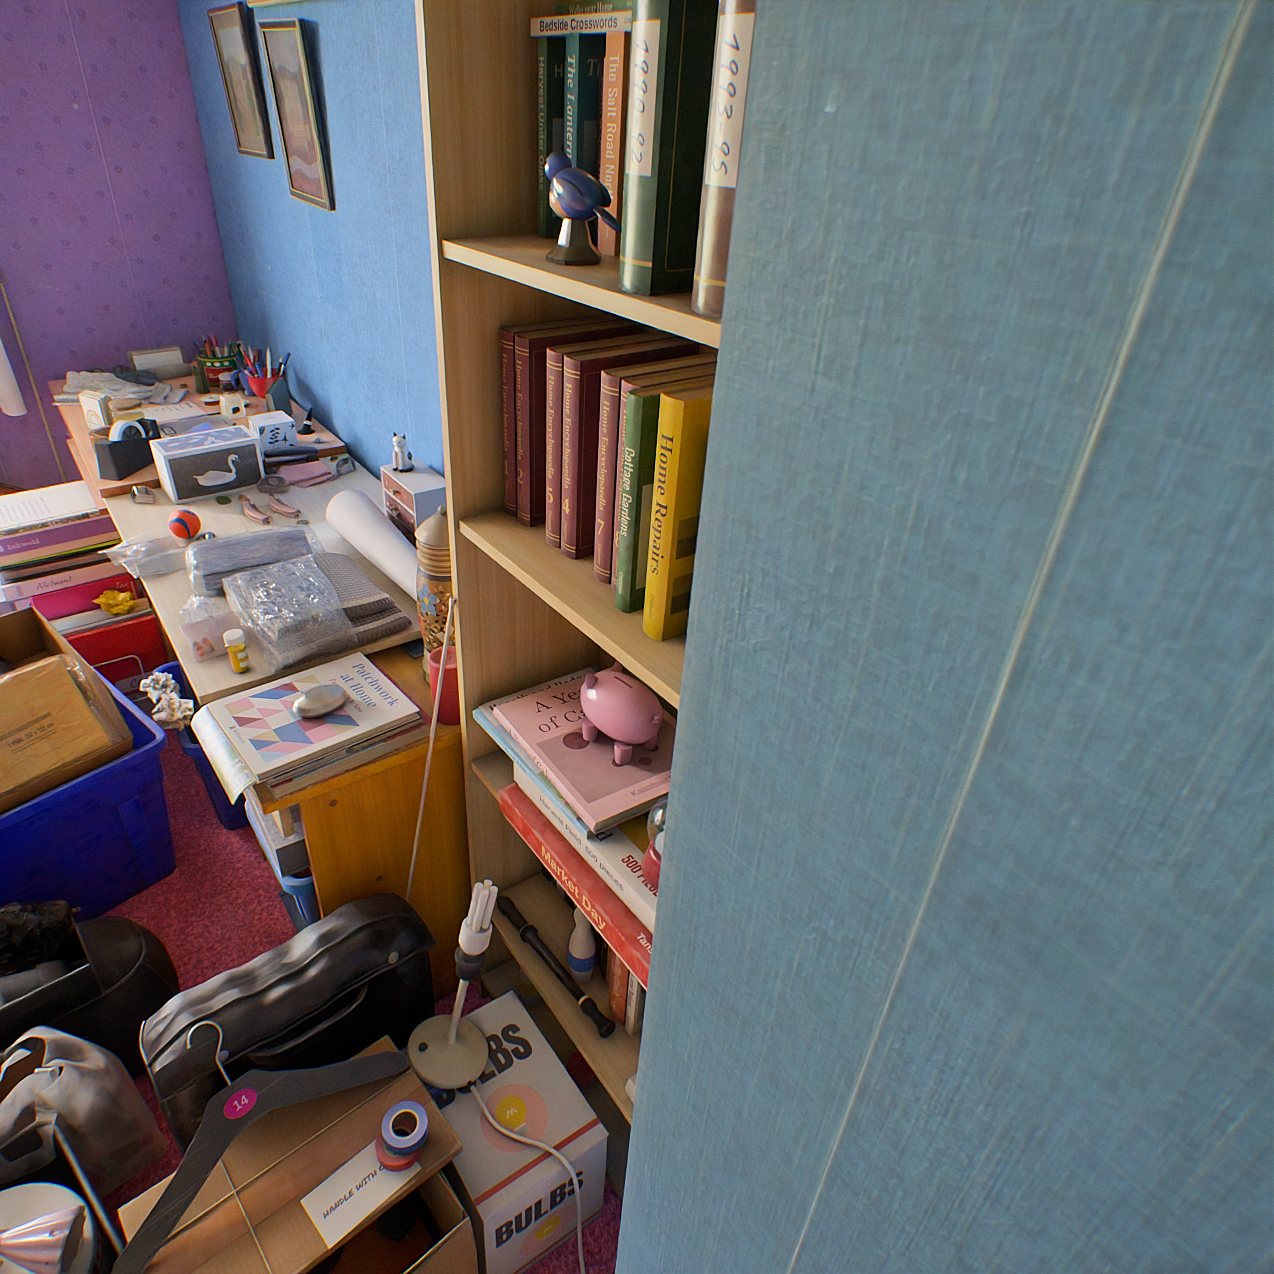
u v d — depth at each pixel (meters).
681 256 0.730
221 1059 1.183
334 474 2.187
